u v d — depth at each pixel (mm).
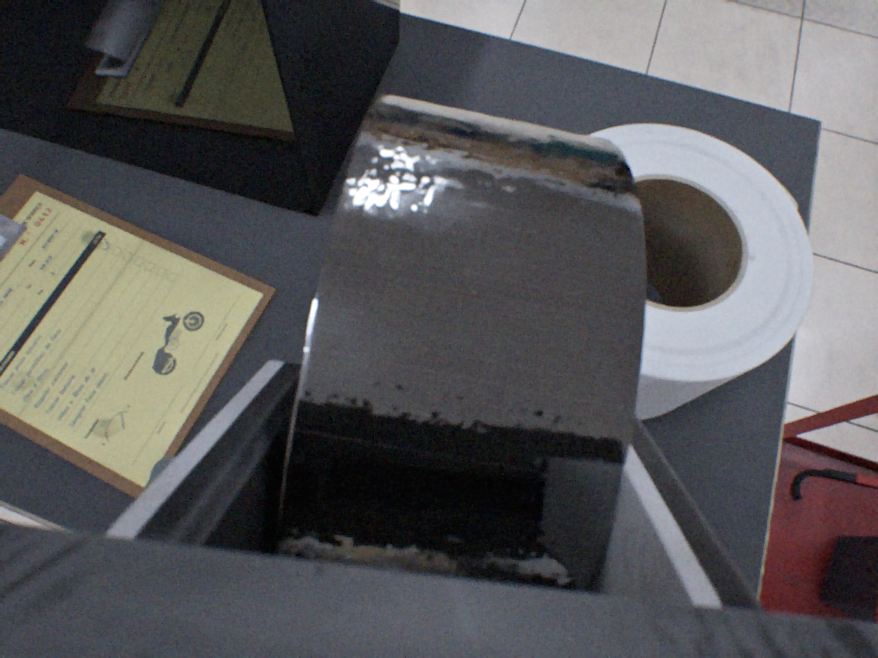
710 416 363
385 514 79
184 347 378
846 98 1527
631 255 85
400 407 77
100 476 350
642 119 446
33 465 356
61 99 373
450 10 1651
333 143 395
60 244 407
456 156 91
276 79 283
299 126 325
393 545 81
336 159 414
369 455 77
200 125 347
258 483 76
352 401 76
